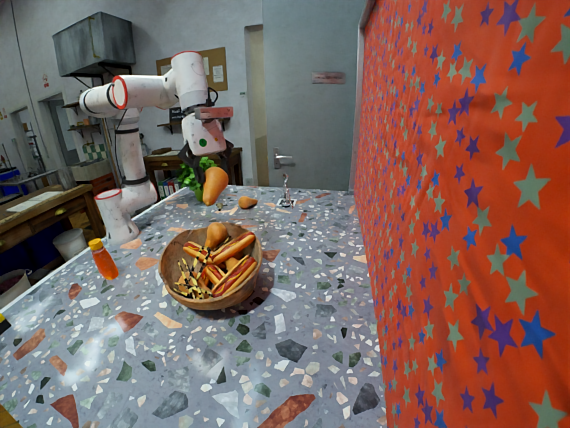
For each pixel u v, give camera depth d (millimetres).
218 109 461
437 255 256
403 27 376
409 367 280
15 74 2672
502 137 145
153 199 963
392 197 486
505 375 114
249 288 542
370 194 763
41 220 1242
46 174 3153
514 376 106
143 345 449
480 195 177
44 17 2164
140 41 2251
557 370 77
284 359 437
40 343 404
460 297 193
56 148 3383
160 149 2805
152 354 431
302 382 390
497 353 128
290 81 1303
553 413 71
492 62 146
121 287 619
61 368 362
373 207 697
